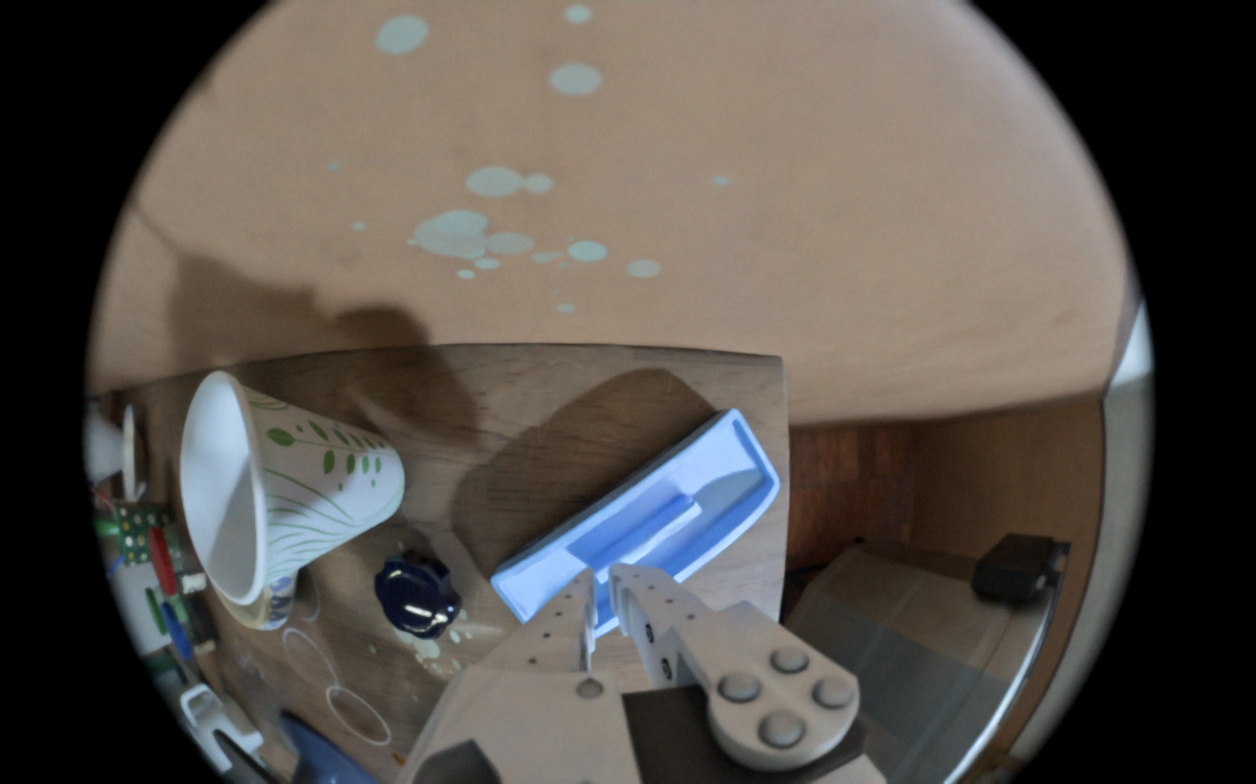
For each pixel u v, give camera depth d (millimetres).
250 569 56
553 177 59
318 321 111
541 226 76
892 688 290
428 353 162
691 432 160
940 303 88
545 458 163
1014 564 205
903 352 155
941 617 309
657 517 144
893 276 81
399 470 148
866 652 404
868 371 209
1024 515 436
